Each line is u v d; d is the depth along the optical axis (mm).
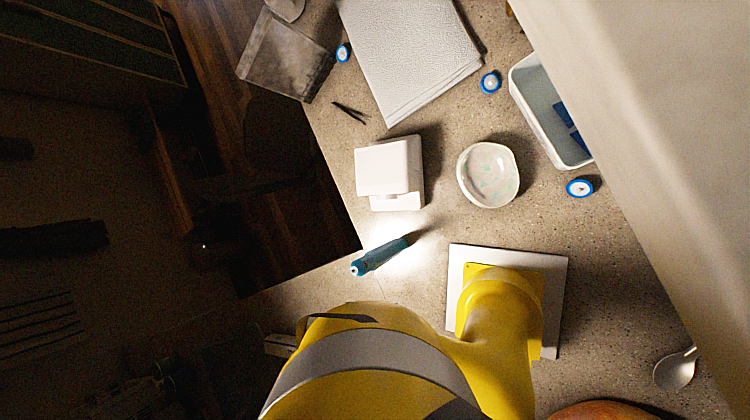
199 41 2299
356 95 583
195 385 1176
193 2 2271
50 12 1657
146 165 2161
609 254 400
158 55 2142
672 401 386
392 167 463
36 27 1568
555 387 460
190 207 2306
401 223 568
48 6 1659
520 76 413
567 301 435
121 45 1933
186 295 2017
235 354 1204
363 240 623
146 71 2005
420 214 544
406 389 64
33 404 1312
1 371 1279
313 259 1946
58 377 1403
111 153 2001
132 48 1988
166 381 1125
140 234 1941
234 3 2019
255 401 1188
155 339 1340
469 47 443
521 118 435
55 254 1506
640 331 394
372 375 67
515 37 425
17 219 1509
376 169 479
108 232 1803
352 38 545
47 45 1575
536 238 446
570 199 416
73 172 1784
